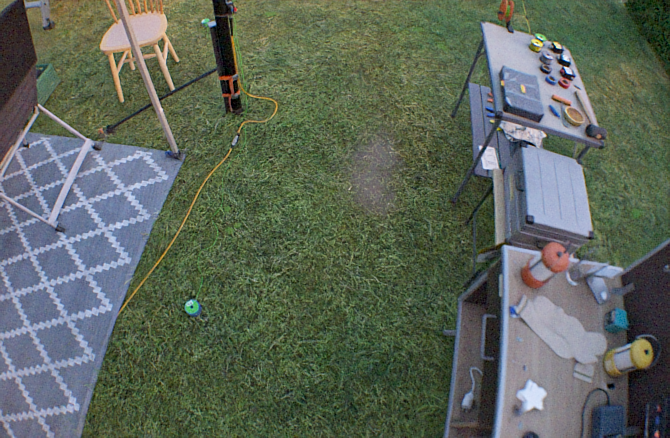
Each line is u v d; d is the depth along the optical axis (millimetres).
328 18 2884
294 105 2355
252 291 1753
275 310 1712
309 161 2137
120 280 1738
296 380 1558
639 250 1909
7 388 1394
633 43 3311
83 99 2392
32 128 2256
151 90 1662
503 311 982
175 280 1735
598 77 2791
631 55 3139
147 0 3099
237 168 2099
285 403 1506
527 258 1060
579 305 984
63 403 1406
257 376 1548
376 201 2019
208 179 2056
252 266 1807
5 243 1796
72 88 2450
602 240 1945
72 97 2390
